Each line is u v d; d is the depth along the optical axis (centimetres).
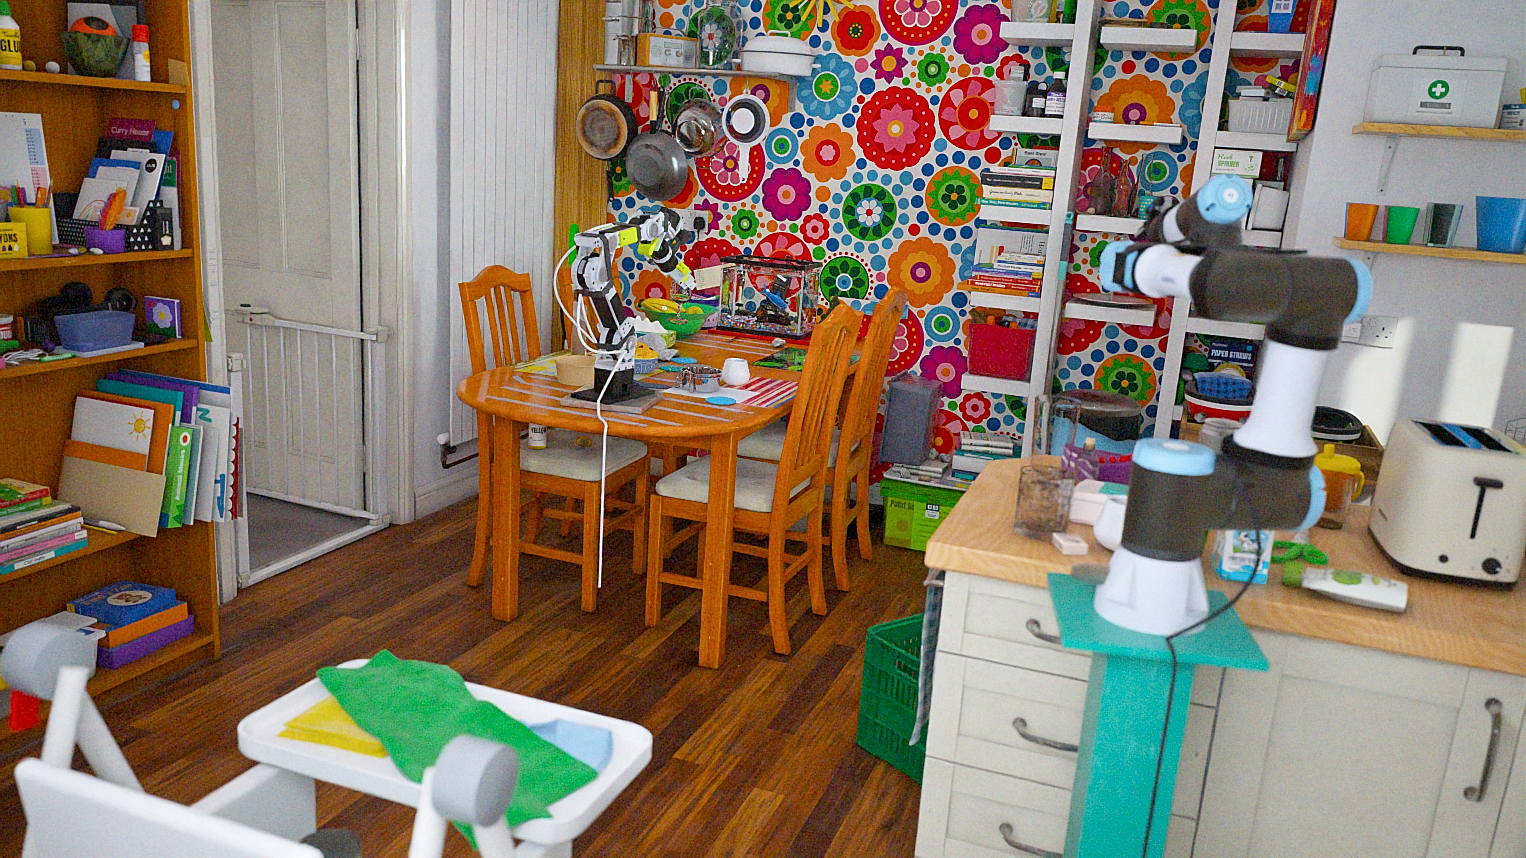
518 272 466.8
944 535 172.7
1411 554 167.5
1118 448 404.1
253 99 413.0
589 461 358.0
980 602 173.6
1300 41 370.5
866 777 278.5
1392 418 331.9
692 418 302.3
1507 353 318.7
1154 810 139.7
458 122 415.5
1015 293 418.7
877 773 280.6
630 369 312.3
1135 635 132.4
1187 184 416.1
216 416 292.6
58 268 284.8
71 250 261.9
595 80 482.3
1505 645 145.7
